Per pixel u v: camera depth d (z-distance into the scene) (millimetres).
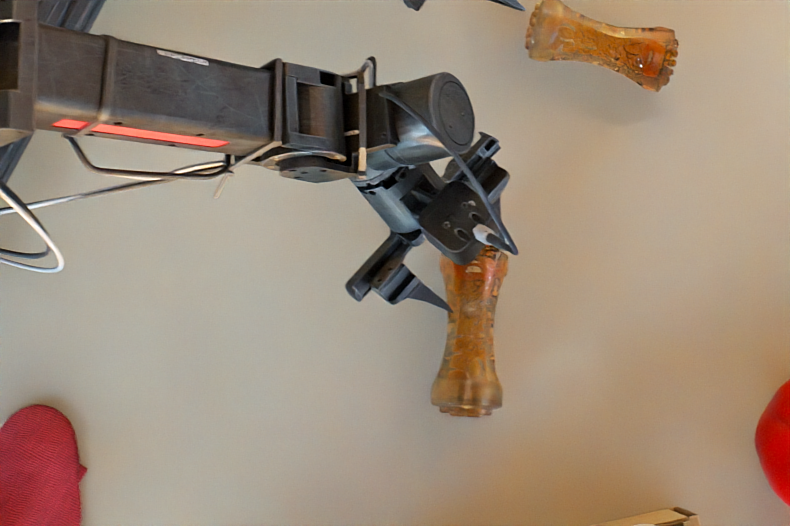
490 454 962
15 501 925
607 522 940
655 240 1026
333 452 961
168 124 707
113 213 1028
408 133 825
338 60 1081
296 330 995
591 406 977
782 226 1032
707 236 1028
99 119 670
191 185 1038
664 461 962
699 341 996
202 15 1094
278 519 943
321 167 801
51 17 1060
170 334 993
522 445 965
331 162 824
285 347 990
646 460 962
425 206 877
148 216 1028
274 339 992
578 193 1040
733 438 969
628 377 985
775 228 1031
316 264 1015
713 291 1011
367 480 954
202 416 970
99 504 946
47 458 945
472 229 834
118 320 996
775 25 1099
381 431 968
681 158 1052
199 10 1096
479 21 1096
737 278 1015
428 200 866
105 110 669
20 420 962
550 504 950
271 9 1097
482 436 967
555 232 1027
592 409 976
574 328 999
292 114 779
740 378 986
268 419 970
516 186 1041
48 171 1041
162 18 1093
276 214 1030
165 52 718
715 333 999
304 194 1036
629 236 1027
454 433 968
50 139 1051
